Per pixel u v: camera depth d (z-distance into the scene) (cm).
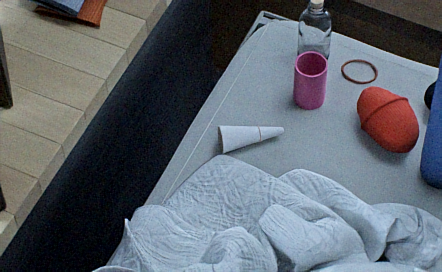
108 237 139.4
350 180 131.8
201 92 153.6
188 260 122.6
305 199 125.0
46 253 123.2
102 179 131.0
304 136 135.6
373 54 143.0
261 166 133.2
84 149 123.1
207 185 129.8
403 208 122.9
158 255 121.7
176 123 148.4
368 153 134.0
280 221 119.2
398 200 130.2
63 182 120.9
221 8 215.0
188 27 140.3
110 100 125.2
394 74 140.9
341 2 179.0
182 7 136.0
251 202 127.3
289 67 141.7
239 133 132.7
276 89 139.6
